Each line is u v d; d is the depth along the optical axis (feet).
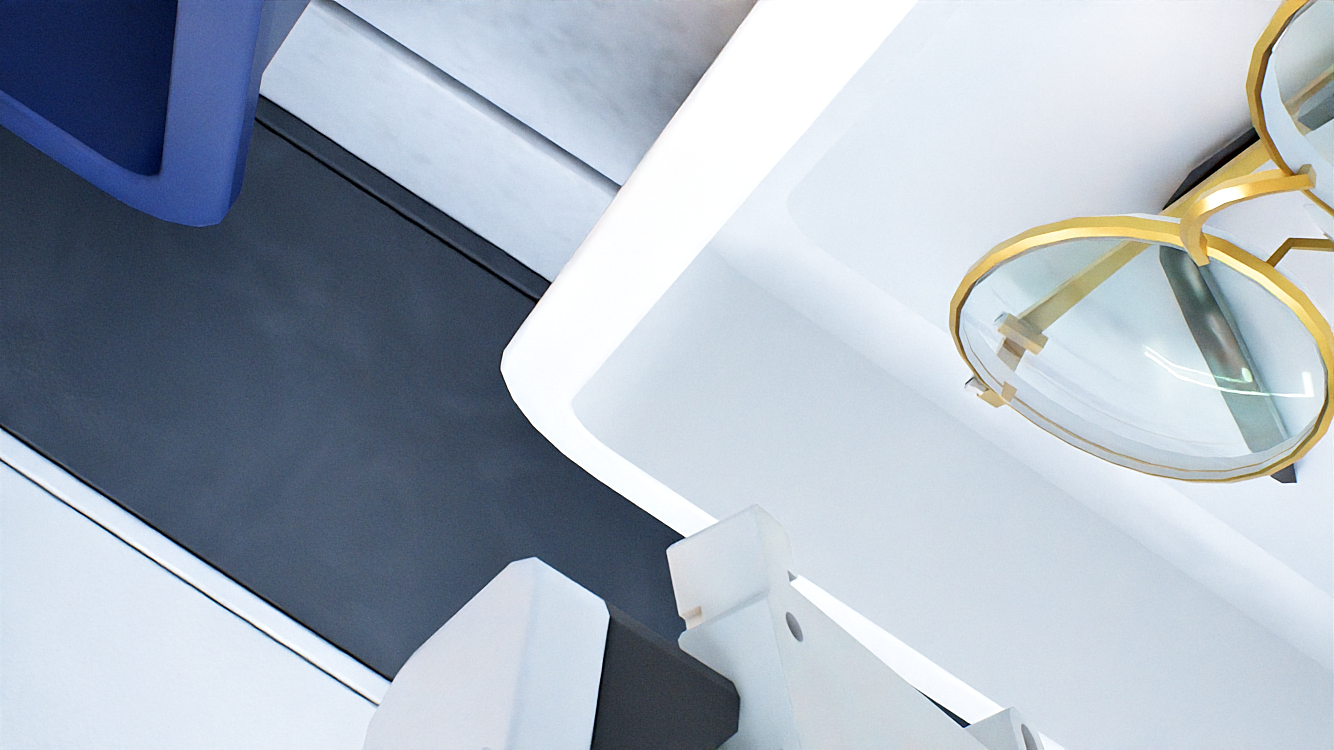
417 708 0.477
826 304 1.067
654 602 1.223
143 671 1.152
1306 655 1.088
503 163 1.177
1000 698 1.048
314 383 1.215
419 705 0.477
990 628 1.055
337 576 1.189
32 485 1.166
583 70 1.062
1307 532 1.038
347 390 1.218
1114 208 0.911
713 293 1.059
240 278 1.221
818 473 1.053
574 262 0.895
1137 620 1.072
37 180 1.211
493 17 1.064
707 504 1.038
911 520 1.058
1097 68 0.844
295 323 1.221
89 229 1.210
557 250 1.227
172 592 1.166
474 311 1.245
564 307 0.928
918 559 1.054
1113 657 1.065
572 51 1.053
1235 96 0.816
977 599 1.056
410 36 1.118
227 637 1.166
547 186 1.173
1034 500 1.073
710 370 1.052
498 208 1.222
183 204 1.046
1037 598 1.063
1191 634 1.076
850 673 0.517
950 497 1.064
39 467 1.169
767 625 0.491
